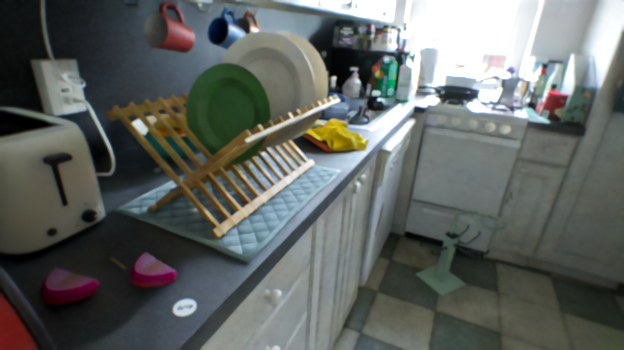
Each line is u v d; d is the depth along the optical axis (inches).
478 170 74.73
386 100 77.04
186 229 24.67
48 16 29.26
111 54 35.08
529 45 85.98
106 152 36.93
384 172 53.85
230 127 27.50
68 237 22.33
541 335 62.85
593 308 70.13
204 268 21.24
